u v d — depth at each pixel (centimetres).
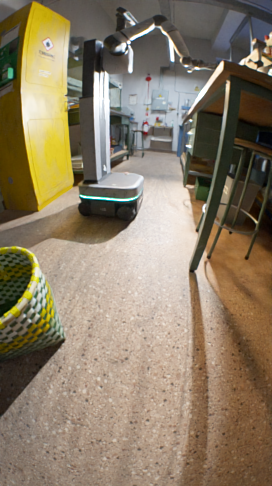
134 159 314.8
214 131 101.6
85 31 110.2
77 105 117.8
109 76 244.8
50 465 12.8
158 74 291.8
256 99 38.8
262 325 53.0
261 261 84.7
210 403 32.9
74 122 135.1
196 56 232.0
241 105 54.7
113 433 26.5
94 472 14.2
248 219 127.5
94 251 88.2
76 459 17.2
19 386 32.7
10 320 29.7
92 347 48.9
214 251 91.2
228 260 85.3
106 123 95.6
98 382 39.5
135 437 25.7
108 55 54.2
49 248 88.7
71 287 68.6
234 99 31.7
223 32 115.4
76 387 37.2
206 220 59.4
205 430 25.7
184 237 101.1
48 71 73.5
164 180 197.1
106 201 104.3
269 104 37.7
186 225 112.7
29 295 35.4
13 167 102.4
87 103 72.9
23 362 40.0
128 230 105.1
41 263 78.9
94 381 39.6
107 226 108.2
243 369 40.3
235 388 35.4
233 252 90.9
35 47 46.9
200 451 19.8
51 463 13.6
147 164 275.4
